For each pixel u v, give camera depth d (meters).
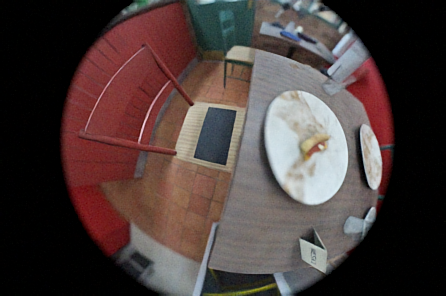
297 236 0.099
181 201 0.778
